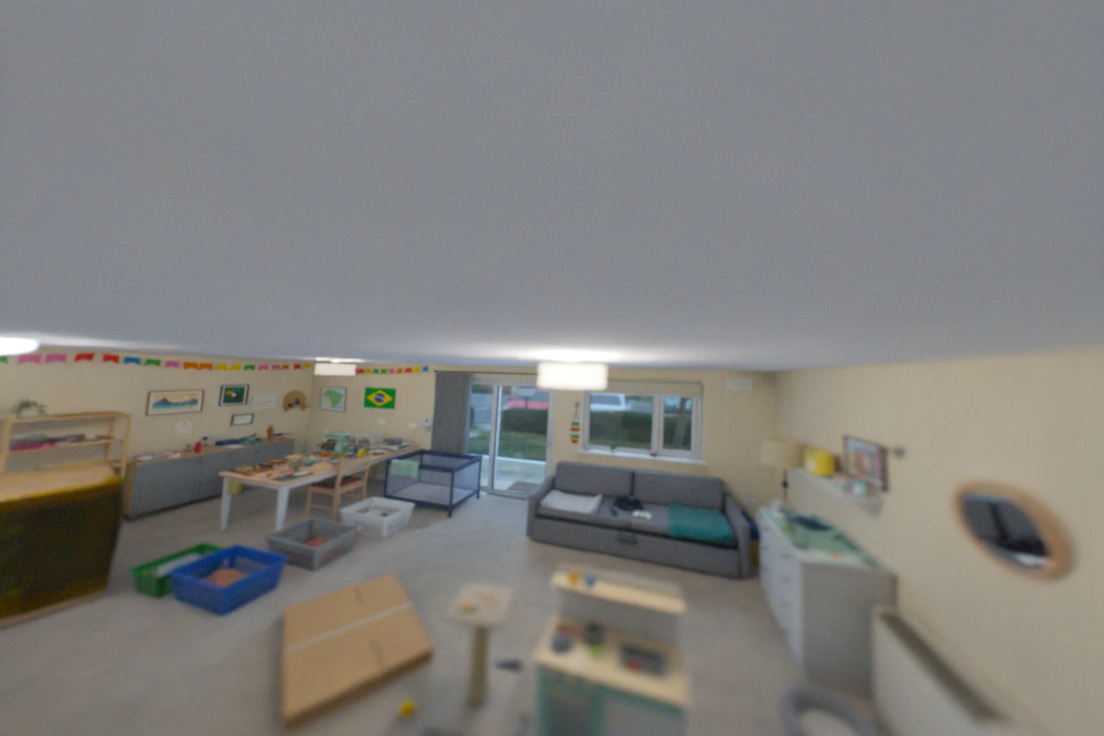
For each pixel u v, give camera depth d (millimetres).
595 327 867
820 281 427
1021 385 1179
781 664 1932
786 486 2734
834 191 228
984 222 264
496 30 128
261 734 1482
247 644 1962
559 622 1662
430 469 3921
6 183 249
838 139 180
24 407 3069
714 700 1701
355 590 2354
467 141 189
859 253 333
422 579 2630
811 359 1750
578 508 3293
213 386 4372
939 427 1515
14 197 269
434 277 459
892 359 1599
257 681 1732
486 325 888
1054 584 1065
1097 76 139
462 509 4016
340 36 132
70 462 3319
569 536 3153
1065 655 1032
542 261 383
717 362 2266
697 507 3364
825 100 155
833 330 805
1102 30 122
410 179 228
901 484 1737
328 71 148
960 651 1380
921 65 137
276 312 781
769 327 788
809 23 122
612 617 1635
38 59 146
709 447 3750
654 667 1476
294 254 384
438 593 2468
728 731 1552
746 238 306
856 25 122
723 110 163
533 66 142
